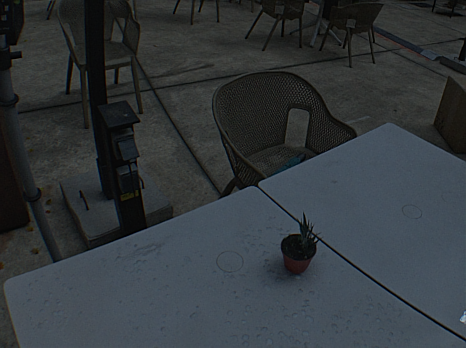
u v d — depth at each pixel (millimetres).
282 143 1746
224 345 522
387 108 3534
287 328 602
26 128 1691
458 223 1046
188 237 745
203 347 502
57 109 2004
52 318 405
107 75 2678
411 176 1245
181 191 1783
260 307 632
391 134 1509
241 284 673
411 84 4339
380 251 877
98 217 1267
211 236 773
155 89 2721
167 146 2105
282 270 743
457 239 975
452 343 636
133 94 2542
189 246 721
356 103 3477
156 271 622
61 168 1553
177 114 2485
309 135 1776
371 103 3558
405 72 4717
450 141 3067
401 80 4391
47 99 2055
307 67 4069
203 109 2661
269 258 766
